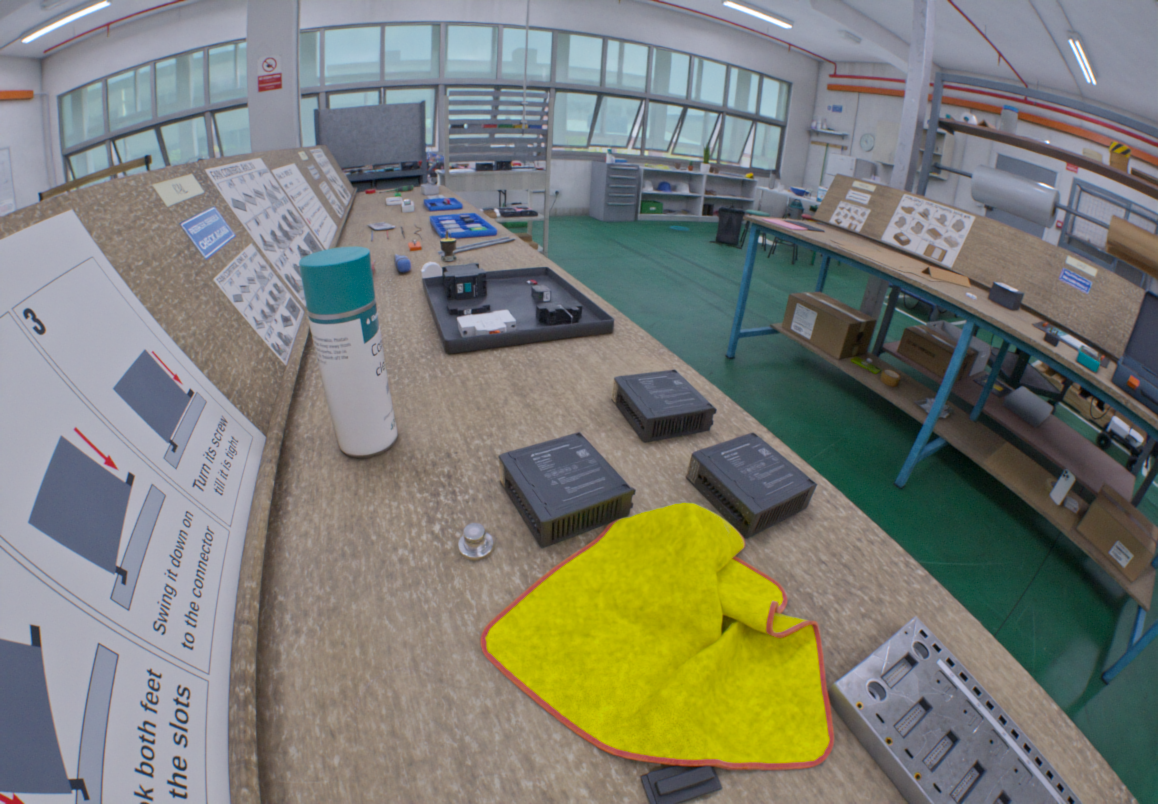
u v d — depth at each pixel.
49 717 0.081
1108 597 0.976
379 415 0.431
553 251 4.427
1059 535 1.312
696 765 0.210
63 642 0.113
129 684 0.137
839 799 0.186
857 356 2.302
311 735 0.210
